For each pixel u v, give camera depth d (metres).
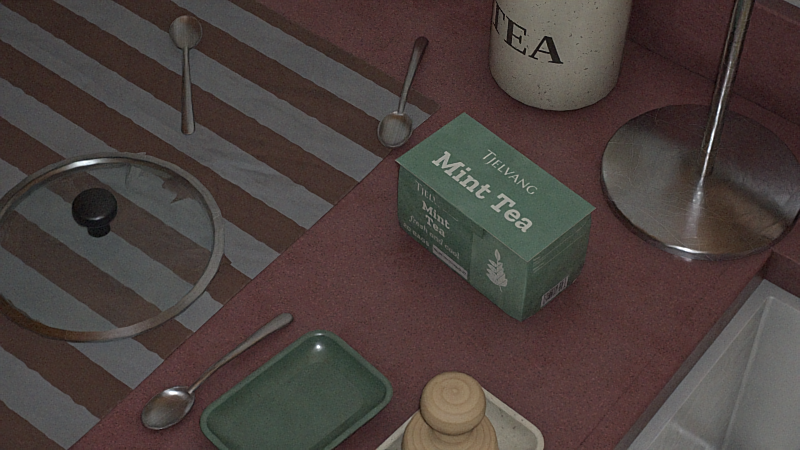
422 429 1.034
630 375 1.128
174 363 1.128
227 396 1.089
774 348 1.263
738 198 1.225
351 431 1.072
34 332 1.134
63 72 1.320
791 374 1.269
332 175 1.249
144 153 1.256
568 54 1.246
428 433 1.030
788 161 1.256
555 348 1.143
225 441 1.075
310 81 1.318
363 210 1.227
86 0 1.380
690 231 1.205
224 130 1.279
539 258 1.109
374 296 1.171
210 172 1.249
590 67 1.263
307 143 1.271
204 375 1.109
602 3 1.212
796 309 1.219
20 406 1.100
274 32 1.357
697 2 1.281
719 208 1.218
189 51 1.340
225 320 1.154
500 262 1.127
